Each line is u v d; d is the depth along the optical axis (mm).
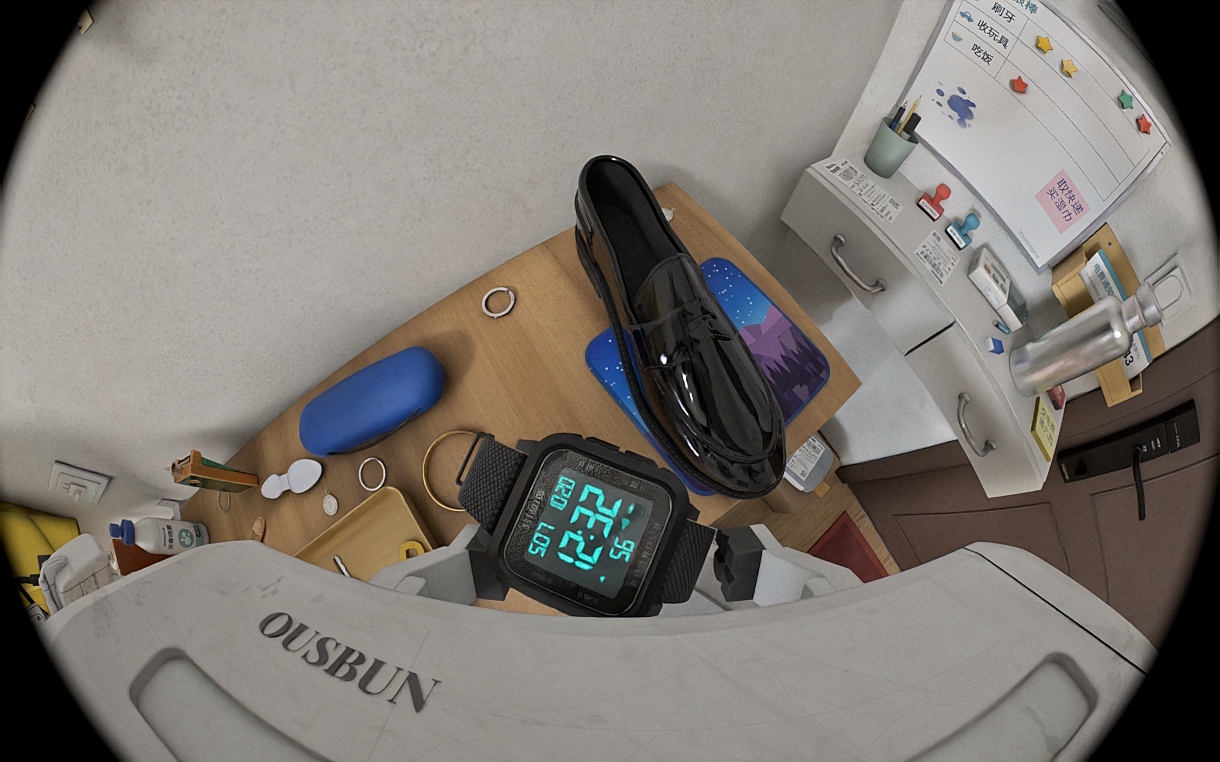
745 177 481
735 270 327
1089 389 229
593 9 172
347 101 142
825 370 287
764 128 395
